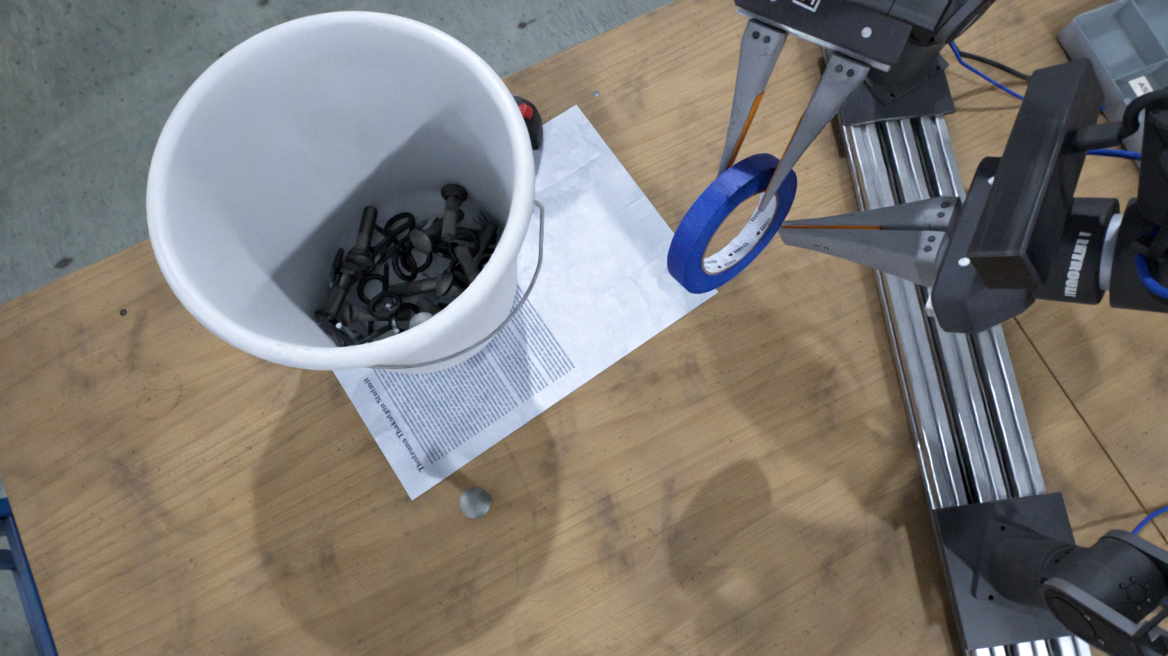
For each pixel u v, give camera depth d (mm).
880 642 703
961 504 706
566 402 756
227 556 716
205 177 559
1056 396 763
